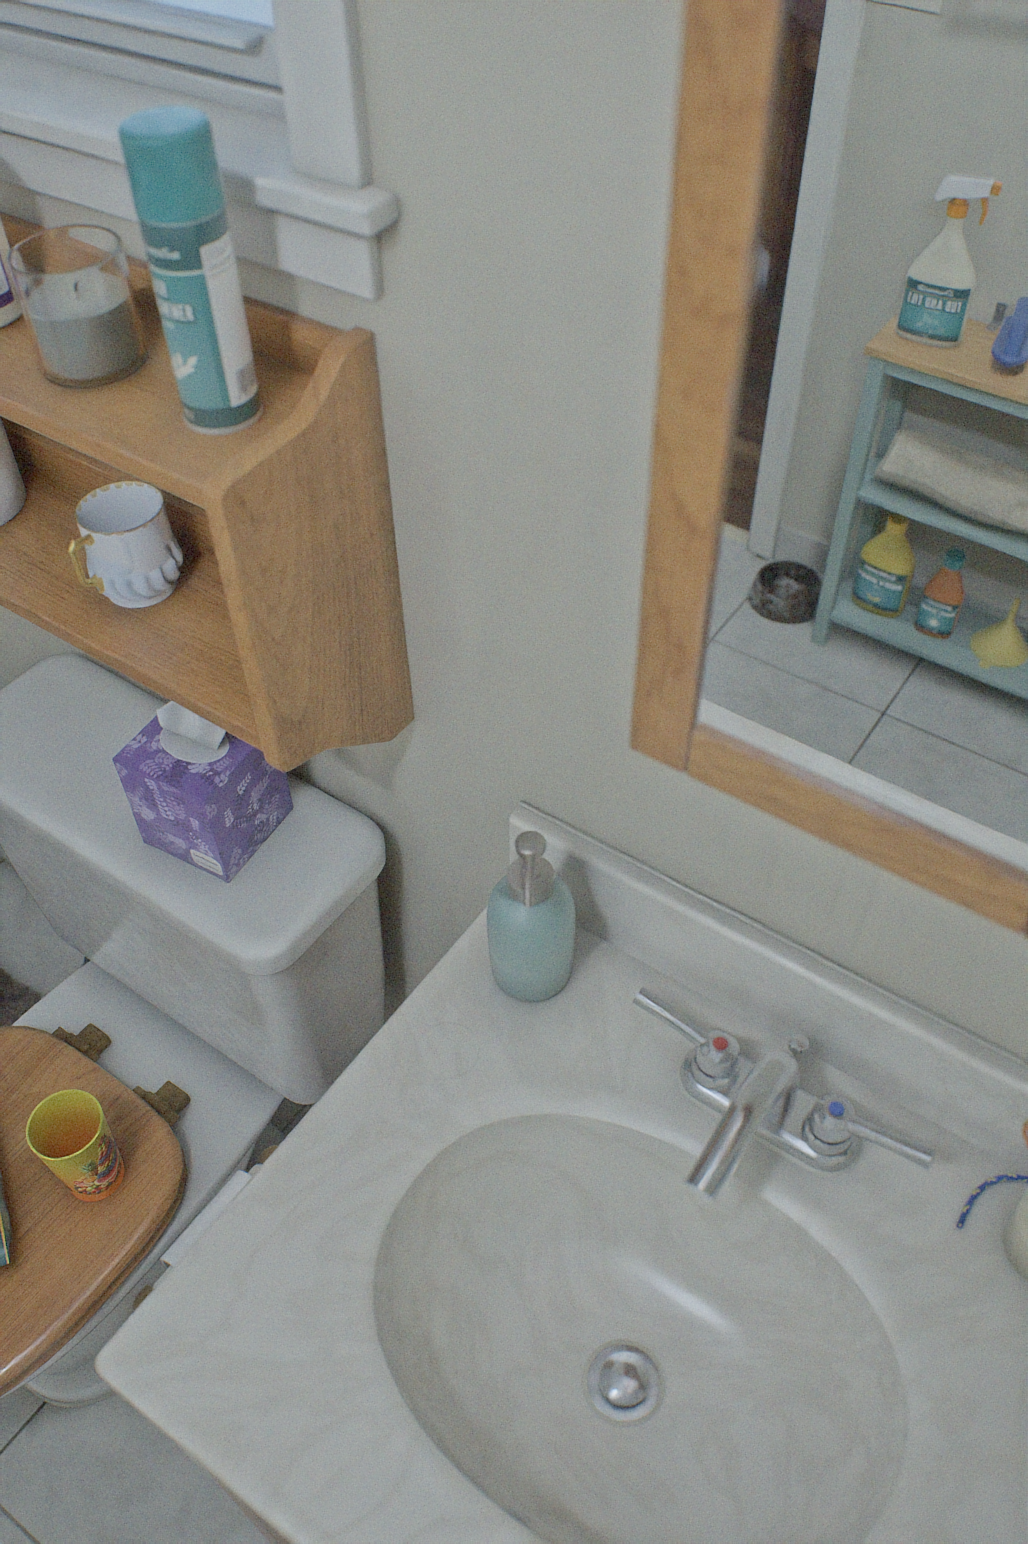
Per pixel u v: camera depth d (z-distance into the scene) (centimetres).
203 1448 85.1
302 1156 99.8
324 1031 137.0
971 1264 92.8
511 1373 101.5
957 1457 83.9
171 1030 157.3
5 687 143.0
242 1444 85.4
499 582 95.1
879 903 92.6
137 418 87.4
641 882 106.3
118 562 105.9
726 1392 100.3
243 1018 134.1
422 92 71.2
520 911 101.3
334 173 77.3
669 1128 101.0
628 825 105.3
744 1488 94.8
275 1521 82.0
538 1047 106.1
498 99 68.6
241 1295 92.4
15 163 95.5
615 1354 101.5
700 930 104.6
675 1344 103.1
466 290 78.8
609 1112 102.2
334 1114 102.3
